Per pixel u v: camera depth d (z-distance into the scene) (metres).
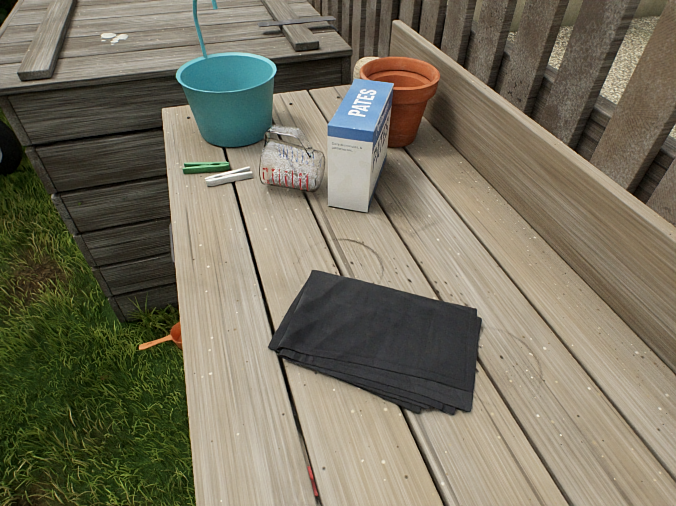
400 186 0.685
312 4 1.775
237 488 0.372
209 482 0.375
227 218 0.626
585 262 0.535
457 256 0.575
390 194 0.670
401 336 0.471
